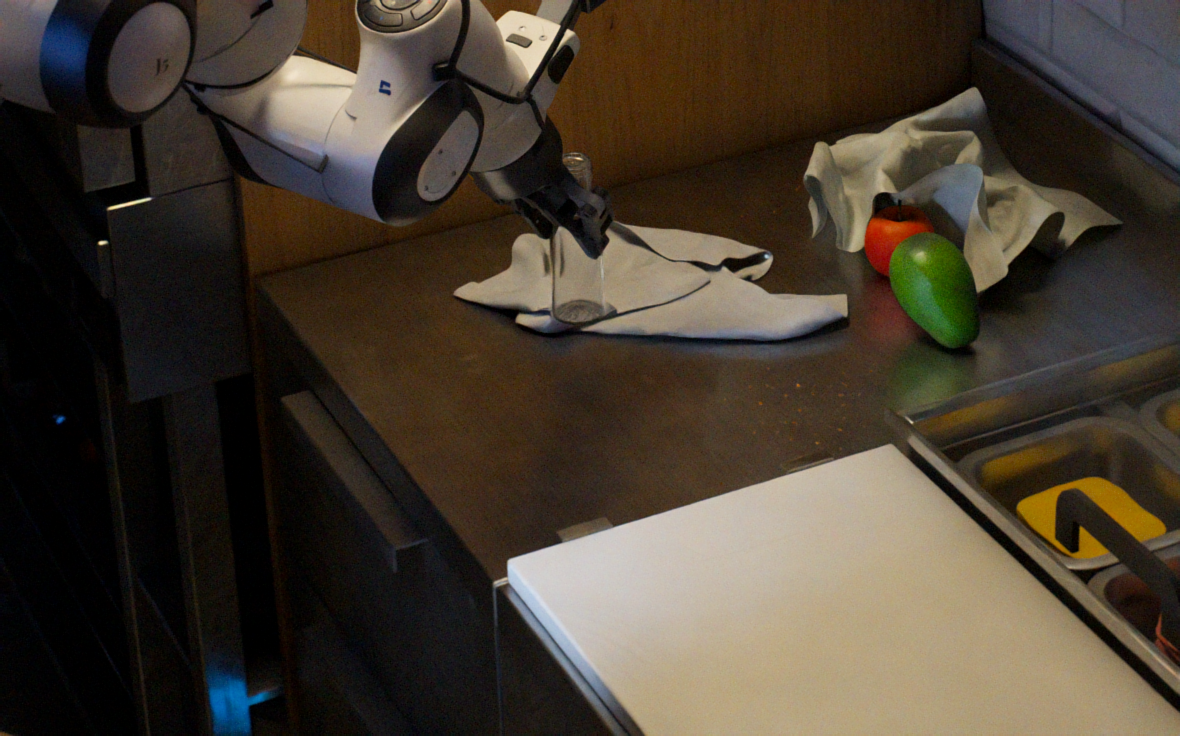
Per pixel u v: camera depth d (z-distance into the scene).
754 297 2.542
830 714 2.032
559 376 2.467
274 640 2.889
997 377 2.453
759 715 2.032
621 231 2.671
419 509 2.330
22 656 3.640
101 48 1.792
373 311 2.567
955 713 2.030
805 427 2.391
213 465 2.705
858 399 2.427
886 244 2.569
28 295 3.405
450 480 2.332
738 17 2.766
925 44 2.876
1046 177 2.764
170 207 2.591
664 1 2.723
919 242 2.495
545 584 2.172
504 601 2.193
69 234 2.659
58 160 2.694
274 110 2.205
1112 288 2.579
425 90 2.180
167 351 2.640
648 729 2.021
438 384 2.459
